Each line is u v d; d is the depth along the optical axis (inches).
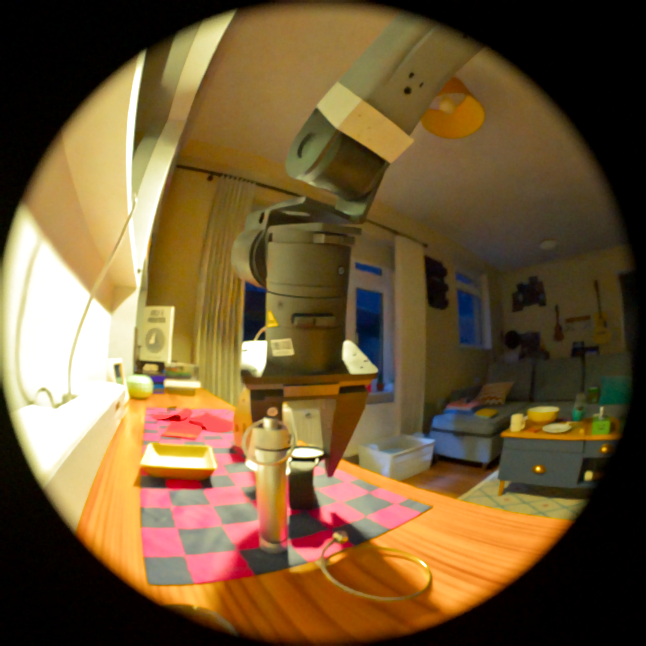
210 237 66.26
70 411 7.89
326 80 48.28
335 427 8.86
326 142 6.55
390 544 6.26
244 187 71.55
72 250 12.49
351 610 3.57
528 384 94.78
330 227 6.87
